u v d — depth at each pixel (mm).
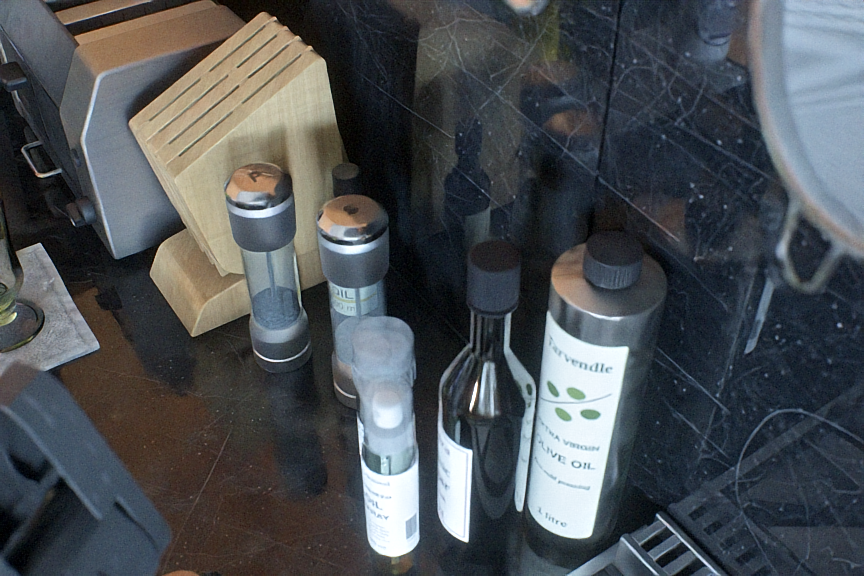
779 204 509
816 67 314
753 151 511
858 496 541
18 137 1166
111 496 391
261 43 848
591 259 569
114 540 391
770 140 306
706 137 537
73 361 883
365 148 928
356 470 791
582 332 580
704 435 644
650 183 593
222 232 855
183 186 803
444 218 844
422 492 774
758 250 536
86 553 382
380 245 727
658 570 680
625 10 552
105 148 891
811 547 593
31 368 371
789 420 567
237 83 830
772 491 605
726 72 505
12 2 1025
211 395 852
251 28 866
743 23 483
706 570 680
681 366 637
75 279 969
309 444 811
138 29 909
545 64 636
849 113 309
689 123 544
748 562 656
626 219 627
